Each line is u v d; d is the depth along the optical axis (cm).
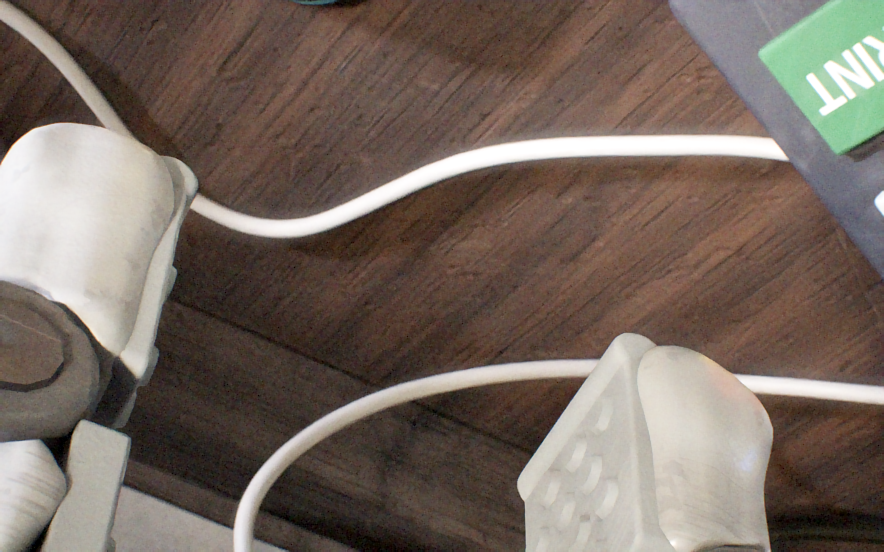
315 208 52.3
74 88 50.4
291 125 49.7
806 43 37.0
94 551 14.3
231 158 51.3
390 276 54.0
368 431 57.7
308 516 56.2
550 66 46.0
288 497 56.2
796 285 50.5
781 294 50.9
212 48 48.0
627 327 53.5
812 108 37.6
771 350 52.9
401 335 56.2
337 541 56.3
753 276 50.6
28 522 14.1
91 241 16.0
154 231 16.4
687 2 38.4
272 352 57.5
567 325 54.0
